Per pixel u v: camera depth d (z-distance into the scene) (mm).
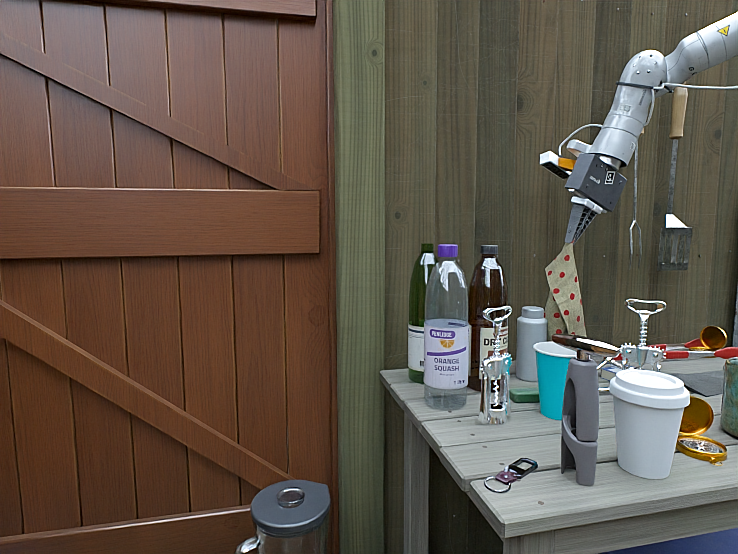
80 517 1008
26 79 895
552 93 1074
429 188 1034
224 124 983
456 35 1015
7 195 891
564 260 930
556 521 521
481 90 1046
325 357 1088
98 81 904
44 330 935
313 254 1055
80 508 1007
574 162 964
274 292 1045
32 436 967
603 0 1086
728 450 662
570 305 916
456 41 1016
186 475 1047
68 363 948
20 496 978
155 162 962
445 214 1058
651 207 1167
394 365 1074
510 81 1049
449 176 1049
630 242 1091
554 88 1073
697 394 877
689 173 1193
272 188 1019
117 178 949
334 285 1046
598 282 1164
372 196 988
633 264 1180
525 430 728
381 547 1084
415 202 1035
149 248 957
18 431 961
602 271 1161
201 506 1062
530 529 515
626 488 568
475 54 1023
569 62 1082
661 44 1122
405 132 1016
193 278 1003
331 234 1032
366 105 964
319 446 1109
